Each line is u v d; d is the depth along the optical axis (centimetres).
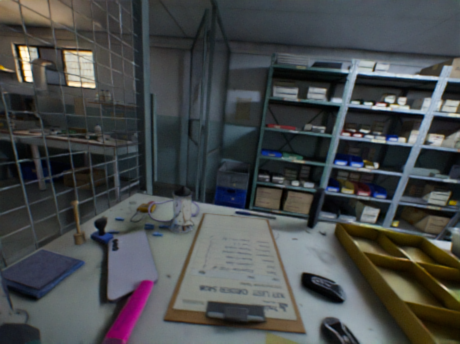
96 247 37.8
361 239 51.4
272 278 34.6
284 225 55.0
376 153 235.2
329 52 212.8
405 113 196.7
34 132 219.7
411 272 39.5
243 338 24.7
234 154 259.5
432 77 170.1
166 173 281.2
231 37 213.9
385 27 162.3
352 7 142.0
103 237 38.9
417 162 231.8
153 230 45.5
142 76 63.8
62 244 37.6
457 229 49.9
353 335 25.3
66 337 22.6
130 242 39.2
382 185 244.7
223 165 239.2
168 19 190.0
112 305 26.9
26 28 250.2
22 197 209.6
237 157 260.1
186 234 45.4
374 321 29.0
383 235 48.9
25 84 272.2
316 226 56.5
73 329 23.5
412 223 227.9
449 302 31.7
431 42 177.6
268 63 223.9
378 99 219.0
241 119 245.6
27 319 23.6
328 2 139.6
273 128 200.4
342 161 202.8
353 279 37.1
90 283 29.9
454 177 197.0
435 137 200.2
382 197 207.4
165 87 247.2
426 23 150.9
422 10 136.8
